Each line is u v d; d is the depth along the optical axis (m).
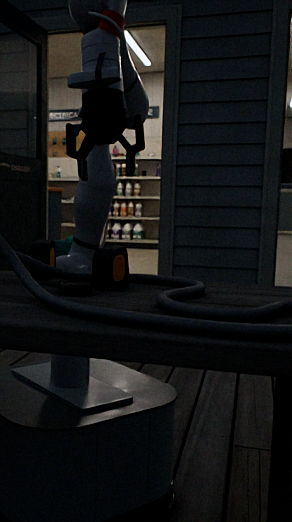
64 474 1.175
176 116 4.055
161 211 4.167
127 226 9.127
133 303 0.838
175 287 1.001
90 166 1.289
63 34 4.355
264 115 3.880
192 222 4.120
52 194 6.179
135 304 0.830
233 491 1.488
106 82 0.930
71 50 7.838
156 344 0.636
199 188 4.084
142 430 1.274
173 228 4.160
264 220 3.955
